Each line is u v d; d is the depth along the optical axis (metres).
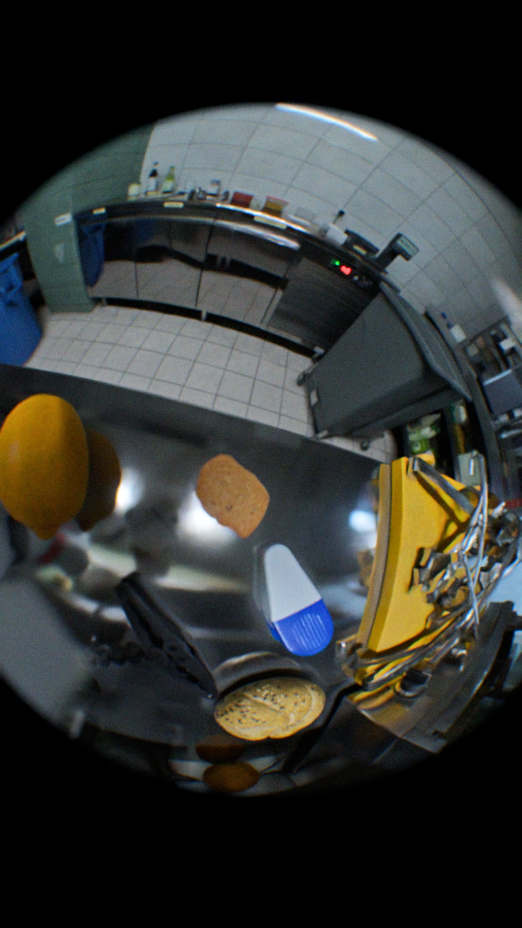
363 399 0.788
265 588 0.126
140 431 0.137
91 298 0.814
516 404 1.116
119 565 0.105
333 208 0.598
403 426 1.376
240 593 0.131
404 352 0.557
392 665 0.130
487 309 0.748
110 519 0.112
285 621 0.111
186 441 0.149
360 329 0.756
